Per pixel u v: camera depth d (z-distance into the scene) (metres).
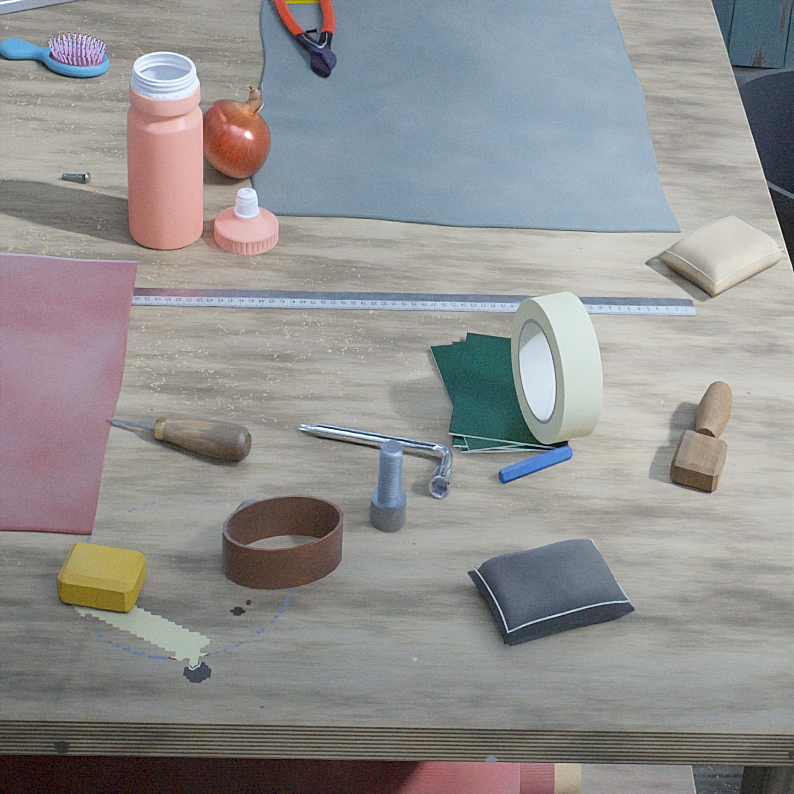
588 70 2.306
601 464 1.686
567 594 1.496
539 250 1.962
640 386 1.790
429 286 1.882
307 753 1.410
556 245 1.974
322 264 1.890
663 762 1.451
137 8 2.291
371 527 1.579
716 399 1.731
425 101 2.190
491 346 1.800
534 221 2.004
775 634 1.535
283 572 1.500
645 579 1.570
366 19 2.343
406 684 1.439
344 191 2.005
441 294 1.871
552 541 1.594
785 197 2.603
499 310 1.861
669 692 1.467
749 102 2.889
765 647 1.522
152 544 1.529
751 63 4.270
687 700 1.463
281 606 1.490
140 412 1.664
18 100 2.077
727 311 1.913
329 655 1.454
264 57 2.230
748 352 1.858
